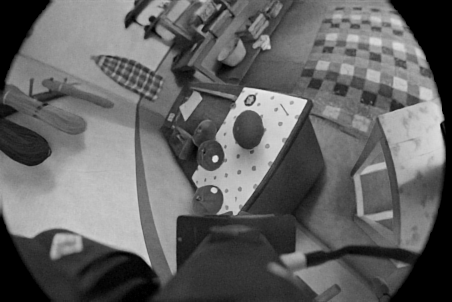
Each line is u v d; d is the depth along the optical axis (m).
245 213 0.176
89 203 0.204
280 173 0.409
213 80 1.271
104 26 0.852
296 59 1.167
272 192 0.444
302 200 0.835
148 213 0.297
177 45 1.426
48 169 0.171
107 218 0.208
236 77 1.448
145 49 1.260
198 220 0.107
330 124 0.823
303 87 1.044
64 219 0.135
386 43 0.441
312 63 1.013
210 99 0.648
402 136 0.123
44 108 0.186
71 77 0.882
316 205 0.755
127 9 0.879
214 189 0.379
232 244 0.056
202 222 0.106
